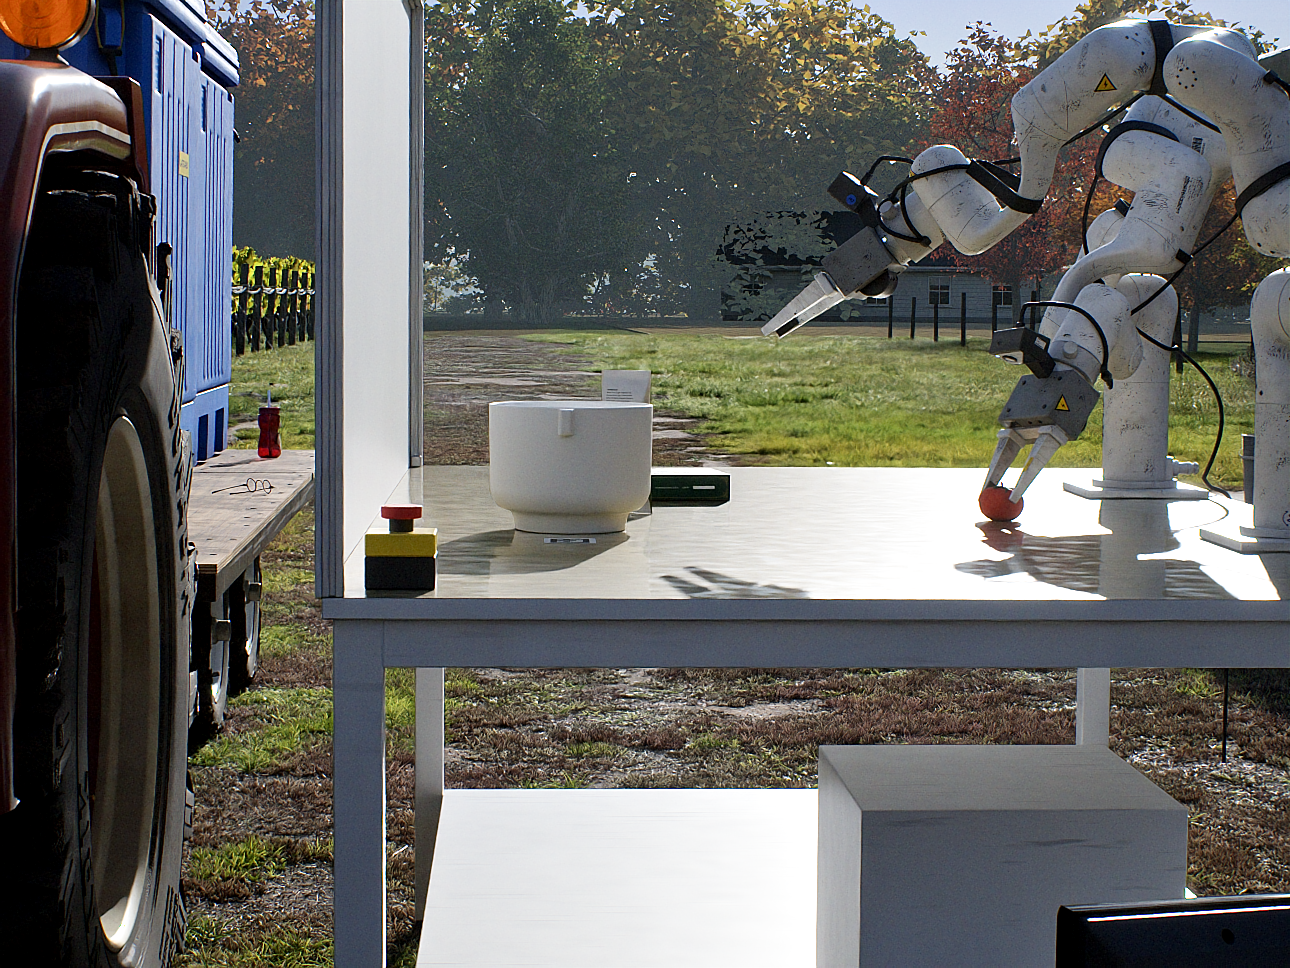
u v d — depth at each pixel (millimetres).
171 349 3400
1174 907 1611
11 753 2403
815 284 3187
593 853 3790
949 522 3225
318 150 2332
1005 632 2406
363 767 2385
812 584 2506
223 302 7587
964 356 47293
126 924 3106
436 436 19605
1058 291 3411
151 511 3287
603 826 3986
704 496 3538
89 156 3179
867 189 3223
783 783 5483
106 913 3124
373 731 2383
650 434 3062
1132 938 1580
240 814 5206
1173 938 1586
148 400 3167
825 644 2398
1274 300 2902
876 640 2400
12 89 2510
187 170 6220
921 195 3103
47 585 2459
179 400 3429
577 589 2446
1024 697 6804
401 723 6255
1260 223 2877
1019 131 3007
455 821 4014
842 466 15486
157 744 3345
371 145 3101
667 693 6860
